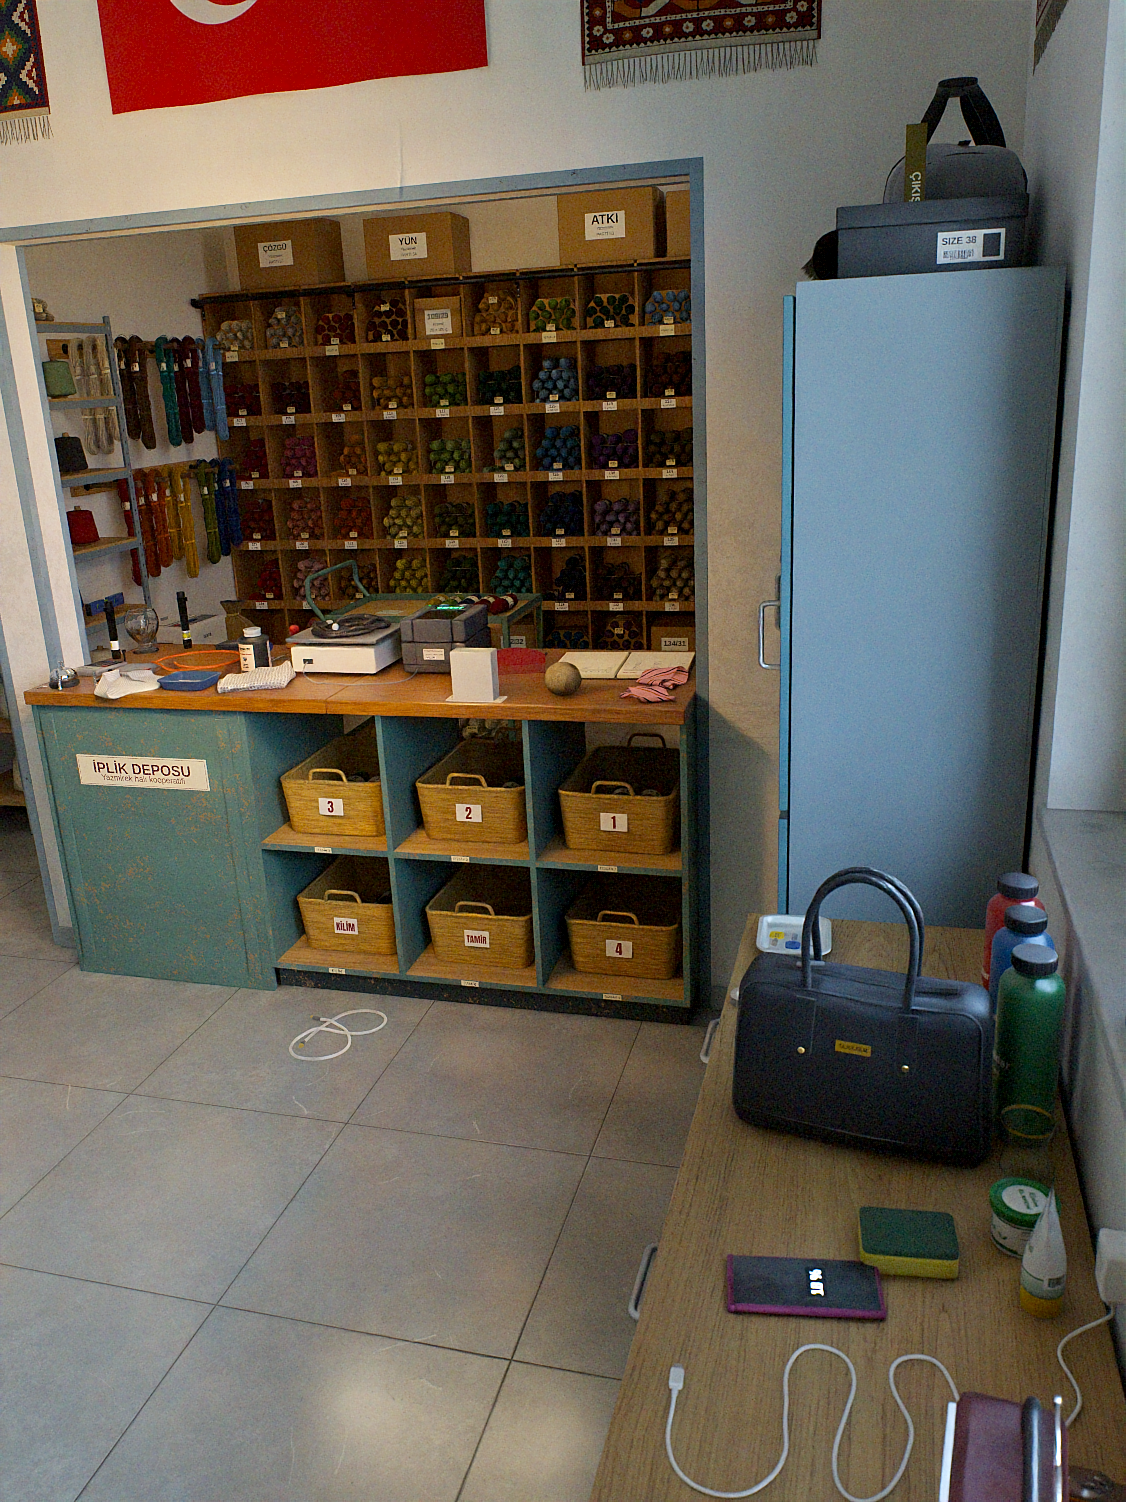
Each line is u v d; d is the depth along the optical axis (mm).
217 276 6703
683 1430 1036
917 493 1834
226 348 6627
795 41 2513
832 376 1816
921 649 1904
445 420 6713
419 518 6626
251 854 3359
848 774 1999
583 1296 2273
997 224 1721
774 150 2593
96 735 3380
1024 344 1732
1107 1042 1188
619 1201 2529
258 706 3177
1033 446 1770
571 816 3143
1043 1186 1238
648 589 6427
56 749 3423
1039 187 2154
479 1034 3202
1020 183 2046
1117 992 1261
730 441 2805
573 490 6637
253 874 3378
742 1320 1154
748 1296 1170
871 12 2465
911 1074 1320
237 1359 2164
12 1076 3111
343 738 3715
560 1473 1906
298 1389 2092
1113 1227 1179
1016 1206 1213
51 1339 2229
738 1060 1424
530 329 6185
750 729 3005
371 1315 2252
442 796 3236
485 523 6589
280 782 3437
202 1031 3286
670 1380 1080
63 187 3061
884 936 1906
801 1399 1061
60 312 5454
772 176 2610
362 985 3442
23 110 3021
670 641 6414
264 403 6614
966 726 1922
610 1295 2272
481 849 3213
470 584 6709
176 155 2955
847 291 1775
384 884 3846
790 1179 1350
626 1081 2956
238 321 6598
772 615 2903
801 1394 1066
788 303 1806
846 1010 1340
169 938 3531
